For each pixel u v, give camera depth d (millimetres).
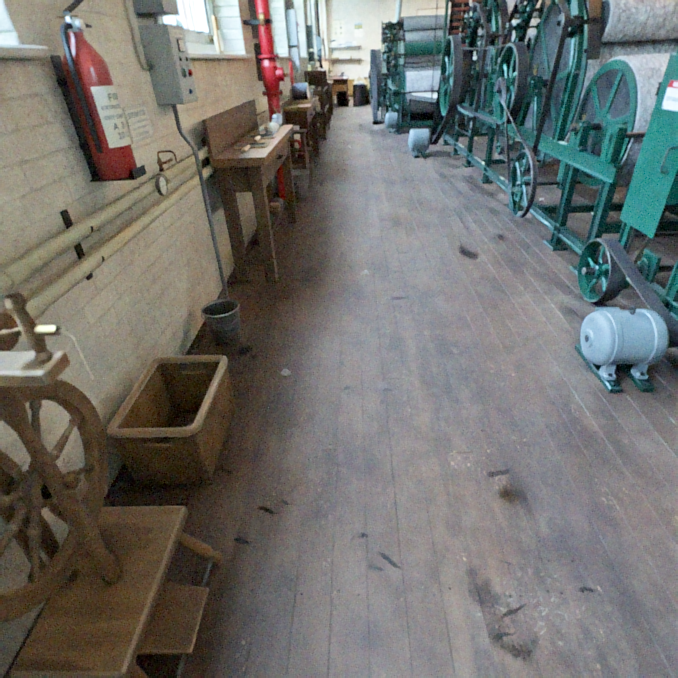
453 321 2380
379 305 2574
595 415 1726
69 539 919
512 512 1381
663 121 1947
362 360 2114
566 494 1427
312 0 10473
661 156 1966
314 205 4415
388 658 1062
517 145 6650
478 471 1524
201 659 1079
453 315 2435
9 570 1095
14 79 1156
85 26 1335
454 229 3620
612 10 2630
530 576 1211
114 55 1645
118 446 1391
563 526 1333
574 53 2838
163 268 2010
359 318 2456
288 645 1096
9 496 759
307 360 2135
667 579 1187
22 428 722
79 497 810
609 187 2470
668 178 1926
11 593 751
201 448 1410
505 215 3863
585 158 2738
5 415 693
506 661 1046
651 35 2719
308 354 2179
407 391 1908
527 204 2976
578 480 1472
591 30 2708
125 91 1718
